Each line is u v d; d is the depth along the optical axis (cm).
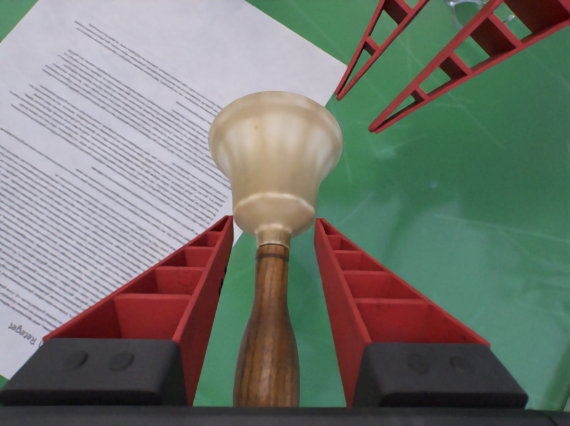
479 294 29.2
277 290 12.6
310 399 26.7
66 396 5.5
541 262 30.2
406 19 11.1
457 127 31.2
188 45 29.7
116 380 5.6
